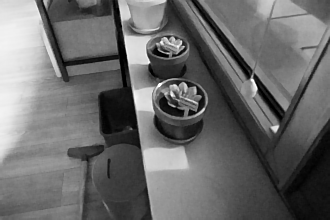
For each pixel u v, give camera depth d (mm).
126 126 1512
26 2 3325
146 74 616
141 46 715
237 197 374
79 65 1917
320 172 286
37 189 1297
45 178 1341
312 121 261
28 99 1838
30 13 3036
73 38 1758
